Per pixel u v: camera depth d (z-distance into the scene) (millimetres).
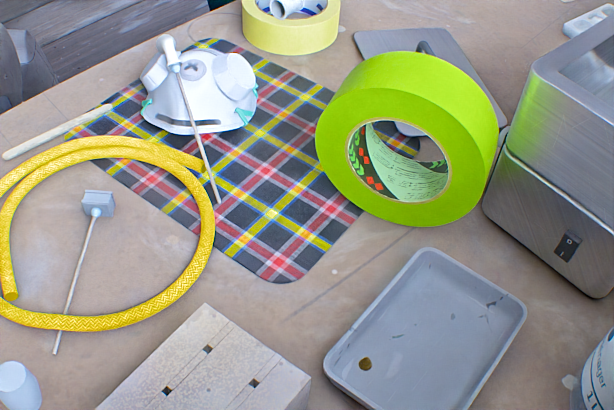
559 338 430
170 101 519
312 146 546
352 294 446
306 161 533
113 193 496
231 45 644
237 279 449
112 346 404
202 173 516
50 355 395
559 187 421
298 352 412
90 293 431
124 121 554
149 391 341
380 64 428
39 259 447
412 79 406
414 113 408
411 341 421
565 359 418
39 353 395
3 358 389
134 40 2030
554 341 428
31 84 831
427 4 734
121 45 2007
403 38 665
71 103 570
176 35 655
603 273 424
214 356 360
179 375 350
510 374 409
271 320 428
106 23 2098
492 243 486
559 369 412
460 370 407
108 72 605
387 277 458
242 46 646
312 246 472
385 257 471
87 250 456
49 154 509
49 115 557
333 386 397
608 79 502
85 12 2146
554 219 438
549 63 400
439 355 414
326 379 400
